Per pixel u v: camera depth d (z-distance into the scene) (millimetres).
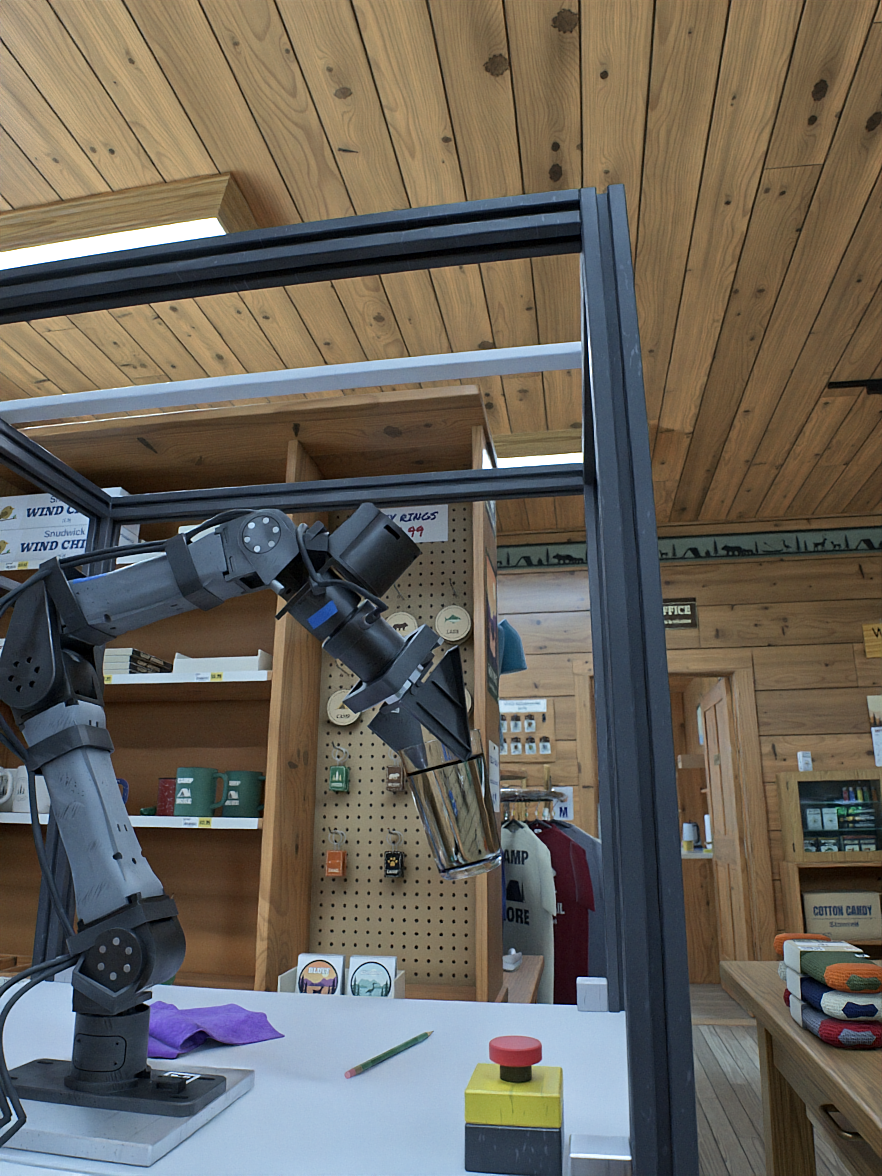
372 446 1694
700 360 3340
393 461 1764
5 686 696
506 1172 517
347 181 2398
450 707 700
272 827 1430
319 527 705
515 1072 554
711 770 5478
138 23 1878
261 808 1616
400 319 3082
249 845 1664
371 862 1605
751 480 4519
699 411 3761
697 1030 4174
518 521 5164
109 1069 604
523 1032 888
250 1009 986
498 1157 520
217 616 1835
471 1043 843
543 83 2059
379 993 1308
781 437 4005
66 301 774
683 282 2849
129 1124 556
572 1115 628
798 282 2833
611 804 1060
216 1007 919
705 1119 2886
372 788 1650
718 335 3163
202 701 1779
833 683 4701
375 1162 537
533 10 1858
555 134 2222
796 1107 1328
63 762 684
